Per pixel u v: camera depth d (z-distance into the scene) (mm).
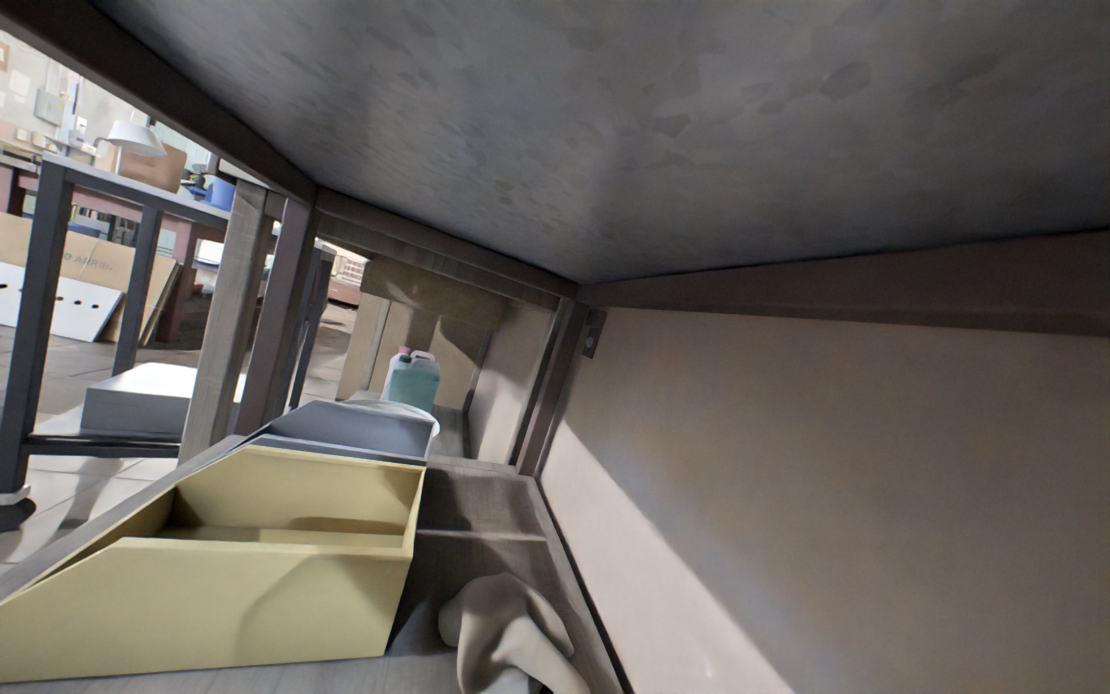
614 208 197
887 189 111
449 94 136
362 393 1417
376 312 1501
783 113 95
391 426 436
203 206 678
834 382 191
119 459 915
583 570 375
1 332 1369
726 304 228
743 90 91
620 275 371
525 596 281
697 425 277
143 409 742
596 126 127
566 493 464
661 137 121
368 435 430
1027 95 71
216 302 434
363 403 796
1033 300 107
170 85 195
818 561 175
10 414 619
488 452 1019
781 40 76
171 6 136
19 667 163
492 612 254
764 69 84
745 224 166
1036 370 128
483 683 224
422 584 290
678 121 111
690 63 88
